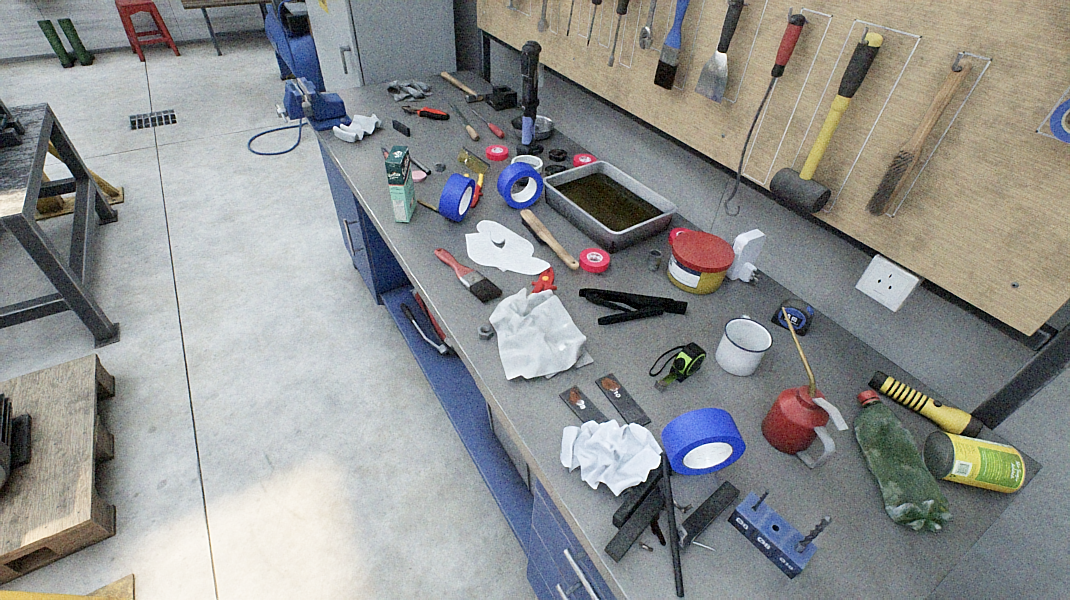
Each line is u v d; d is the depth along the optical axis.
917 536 0.753
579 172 1.428
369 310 2.246
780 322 1.069
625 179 1.404
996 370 0.997
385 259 1.969
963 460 0.778
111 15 4.481
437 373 1.761
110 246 2.505
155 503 1.566
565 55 1.561
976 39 0.728
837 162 0.955
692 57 1.159
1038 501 1.008
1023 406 0.977
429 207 1.356
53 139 2.351
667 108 1.275
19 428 1.563
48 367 1.937
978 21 0.720
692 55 1.158
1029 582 1.071
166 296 2.257
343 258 2.514
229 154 3.267
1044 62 0.677
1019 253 0.765
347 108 1.844
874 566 0.718
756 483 0.805
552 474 0.802
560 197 1.321
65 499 1.429
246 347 2.054
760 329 0.970
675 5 1.153
